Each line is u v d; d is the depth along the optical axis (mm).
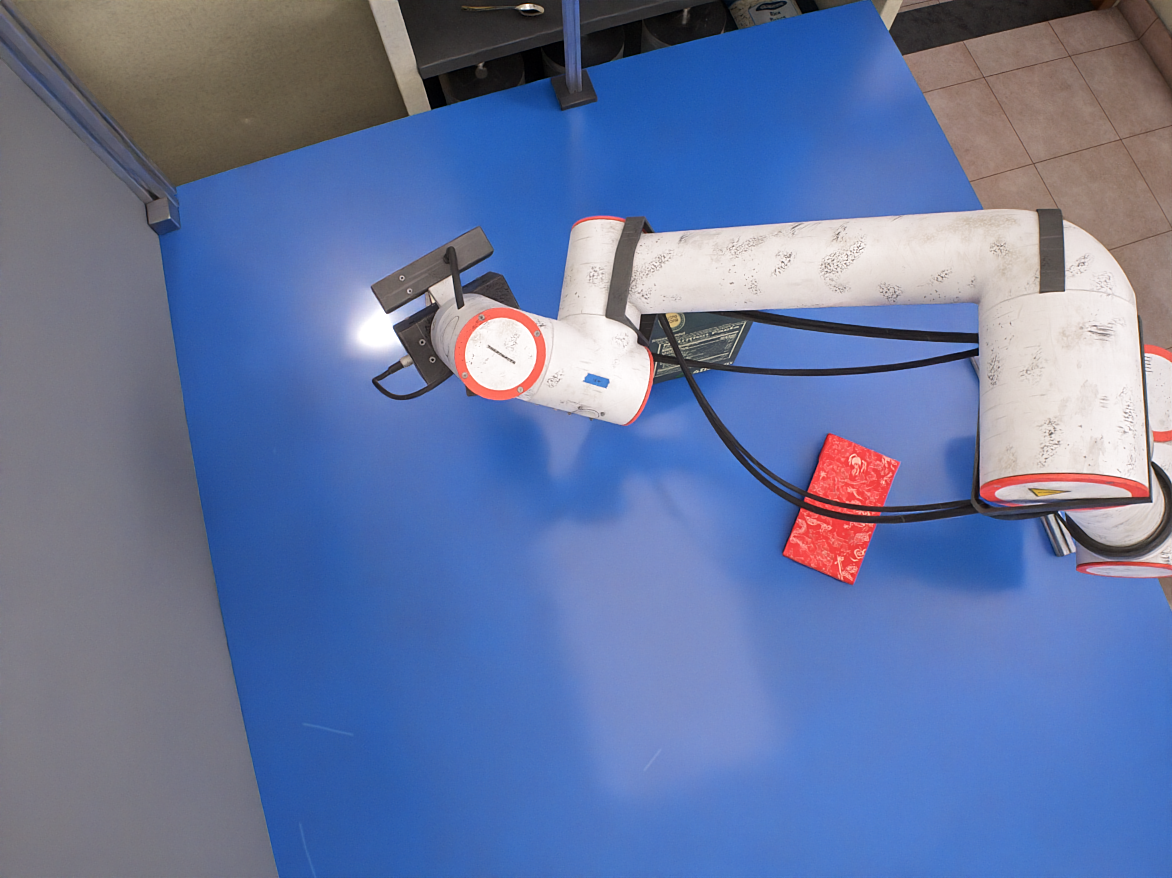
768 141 1238
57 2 1263
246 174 1237
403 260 1190
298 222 1211
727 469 1095
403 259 1190
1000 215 617
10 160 832
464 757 997
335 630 1043
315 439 1115
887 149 1232
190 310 1173
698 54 1286
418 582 1059
